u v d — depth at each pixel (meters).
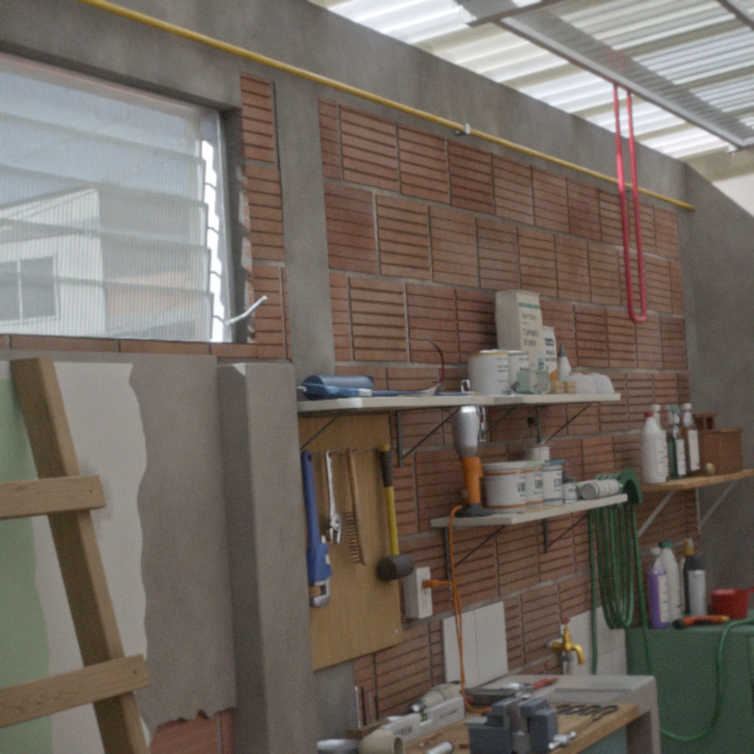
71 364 2.898
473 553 4.455
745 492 6.514
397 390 4.111
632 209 5.962
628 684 4.280
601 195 5.646
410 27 4.285
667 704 5.464
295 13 3.778
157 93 3.321
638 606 5.686
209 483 3.273
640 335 5.927
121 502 3.002
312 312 3.746
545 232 5.132
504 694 4.014
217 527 3.287
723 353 6.557
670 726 5.459
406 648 4.050
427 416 4.255
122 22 3.151
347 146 3.967
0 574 2.687
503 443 4.714
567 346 5.235
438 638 4.220
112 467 2.985
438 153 4.438
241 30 3.550
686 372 6.441
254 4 3.610
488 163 4.752
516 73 4.839
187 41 3.354
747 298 6.514
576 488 4.756
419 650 4.116
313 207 3.785
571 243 5.338
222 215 3.516
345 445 3.807
